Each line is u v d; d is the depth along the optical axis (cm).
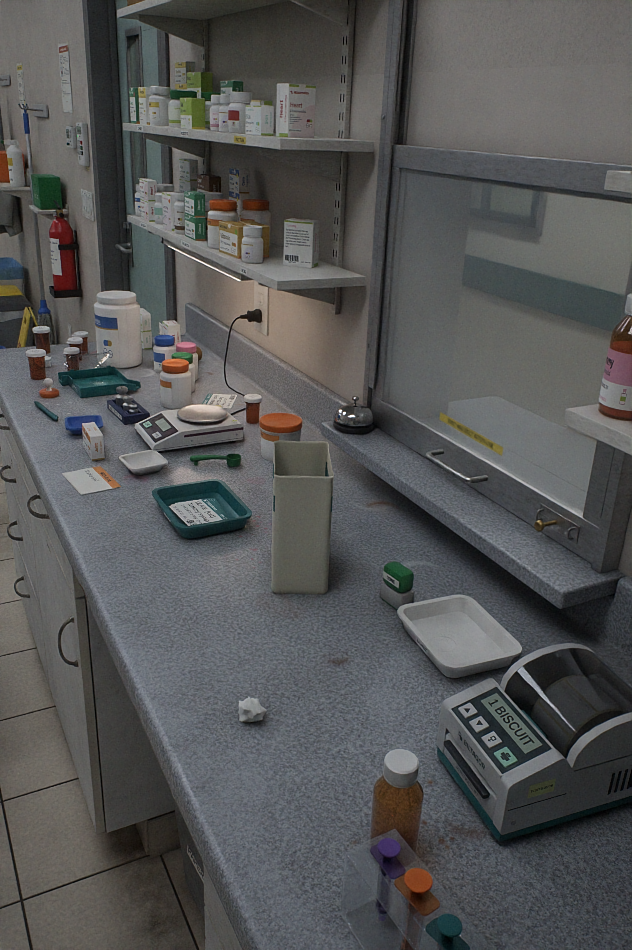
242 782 85.9
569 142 107.6
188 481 155.3
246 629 111.5
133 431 178.2
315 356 183.5
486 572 128.2
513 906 73.6
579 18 103.0
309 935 70.2
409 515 145.7
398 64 135.3
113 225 342.9
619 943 70.6
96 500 146.2
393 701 98.9
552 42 107.6
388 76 136.2
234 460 161.3
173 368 188.9
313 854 77.9
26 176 465.6
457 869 77.0
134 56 308.5
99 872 180.1
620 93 99.2
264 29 181.9
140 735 170.0
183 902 173.8
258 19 183.8
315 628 112.3
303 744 91.5
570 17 104.3
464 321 382.2
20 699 231.1
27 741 215.9
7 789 200.6
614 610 109.9
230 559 128.8
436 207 146.9
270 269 158.9
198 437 169.4
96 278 368.3
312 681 101.8
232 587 121.2
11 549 308.7
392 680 102.6
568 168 104.9
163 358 216.4
